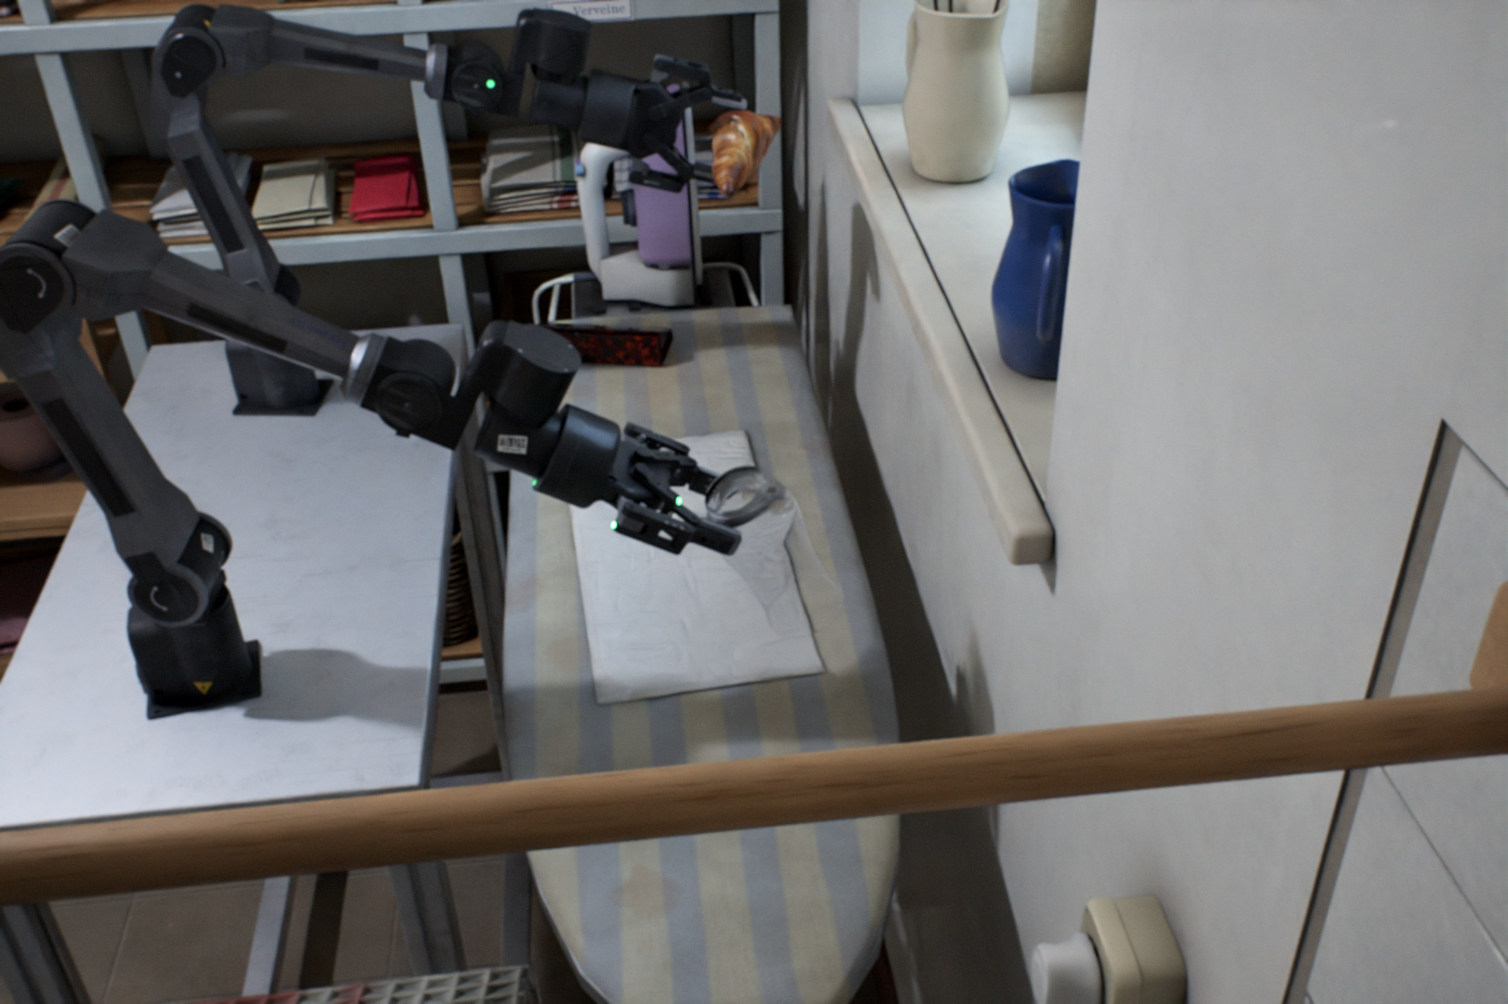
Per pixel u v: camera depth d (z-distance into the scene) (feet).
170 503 4.046
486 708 8.639
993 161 5.016
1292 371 2.130
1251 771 1.066
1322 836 2.162
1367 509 1.945
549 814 1.024
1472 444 1.690
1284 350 2.150
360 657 4.442
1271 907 2.369
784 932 3.698
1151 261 2.656
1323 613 2.097
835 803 1.040
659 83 5.202
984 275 4.448
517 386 3.724
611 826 1.029
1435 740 1.071
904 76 5.588
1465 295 1.679
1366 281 1.898
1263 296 2.205
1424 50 1.723
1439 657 1.800
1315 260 2.032
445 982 0.881
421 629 4.541
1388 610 1.913
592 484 3.863
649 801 1.030
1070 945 2.878
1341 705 1.082
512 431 3.815
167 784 4.035
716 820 1.035
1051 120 5.449
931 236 4.678
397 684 4.339
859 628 4.655
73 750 4.152
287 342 3.675
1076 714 3.375
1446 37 1.676
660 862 3.892
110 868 1.002
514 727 4.347
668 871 3.867
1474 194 1.646
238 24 4.838
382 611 4.617
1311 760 1.066
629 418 5.693
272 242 7.052
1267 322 2.199
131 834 1.010
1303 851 2.231
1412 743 1.070
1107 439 2.987
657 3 6.596
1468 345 1.682
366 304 8.652
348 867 1.025
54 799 4.002
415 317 8.731
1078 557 3.255
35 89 7.775
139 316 7.204
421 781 4.059
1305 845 2.222
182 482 5.234
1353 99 1.894
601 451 3.855
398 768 4.060
